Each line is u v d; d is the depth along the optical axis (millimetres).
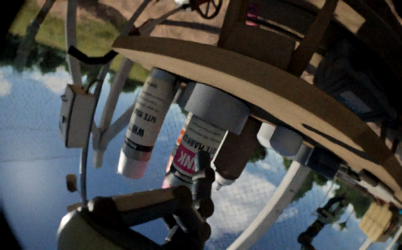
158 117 225
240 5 134
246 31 112
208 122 192
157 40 133
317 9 230
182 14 1004
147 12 1074
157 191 73
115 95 1344
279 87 96
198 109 178
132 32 345
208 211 103
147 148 233
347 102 375
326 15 96
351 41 231
